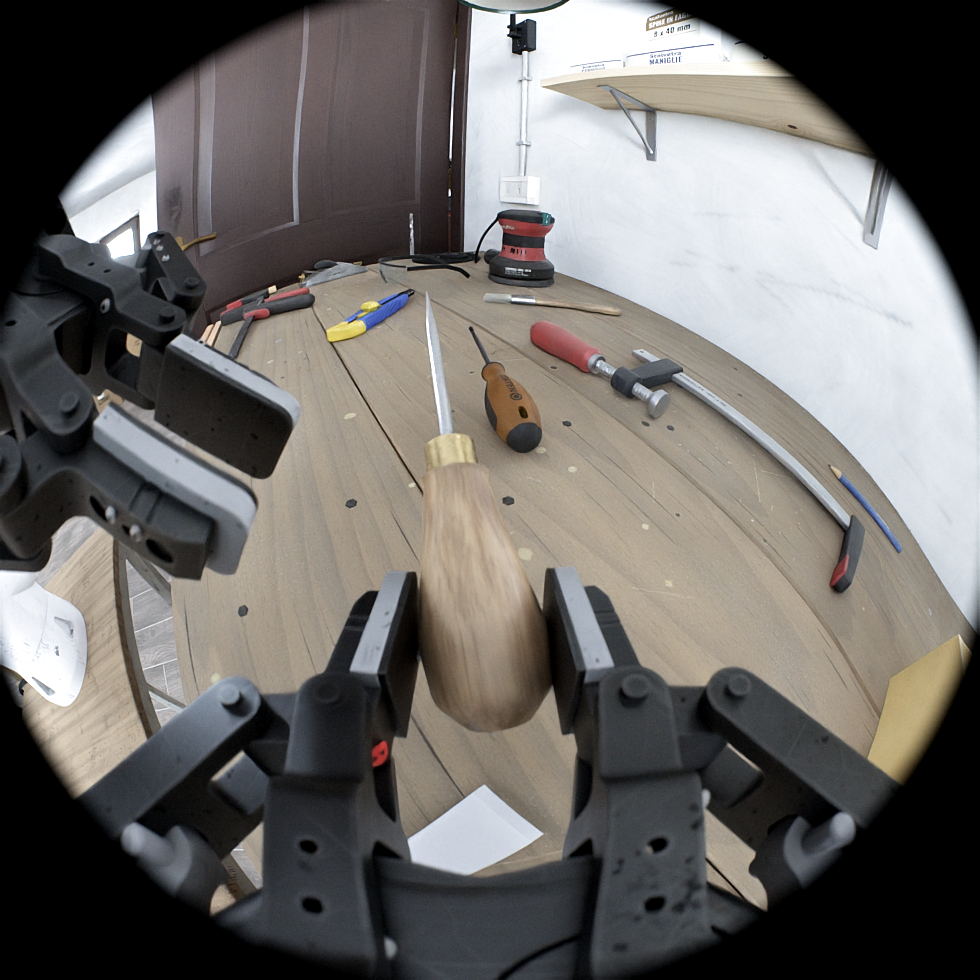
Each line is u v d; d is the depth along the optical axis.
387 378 0.322
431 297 0.512
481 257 0.795
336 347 0.381
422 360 0.348
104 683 0.145
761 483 0.237
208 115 0.217
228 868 0.076
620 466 0.244
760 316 0.387
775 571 0.178
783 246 0.277
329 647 0.150
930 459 0.145
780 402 0.350
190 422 0.062
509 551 0.086
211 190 0.426
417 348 0.369
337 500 0.216
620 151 0.410
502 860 0.081
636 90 0.210
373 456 0.245
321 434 0.262
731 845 0.060
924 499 0.165
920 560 0.150
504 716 0.068
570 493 0.225
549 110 0.443
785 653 0.137
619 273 0.599
